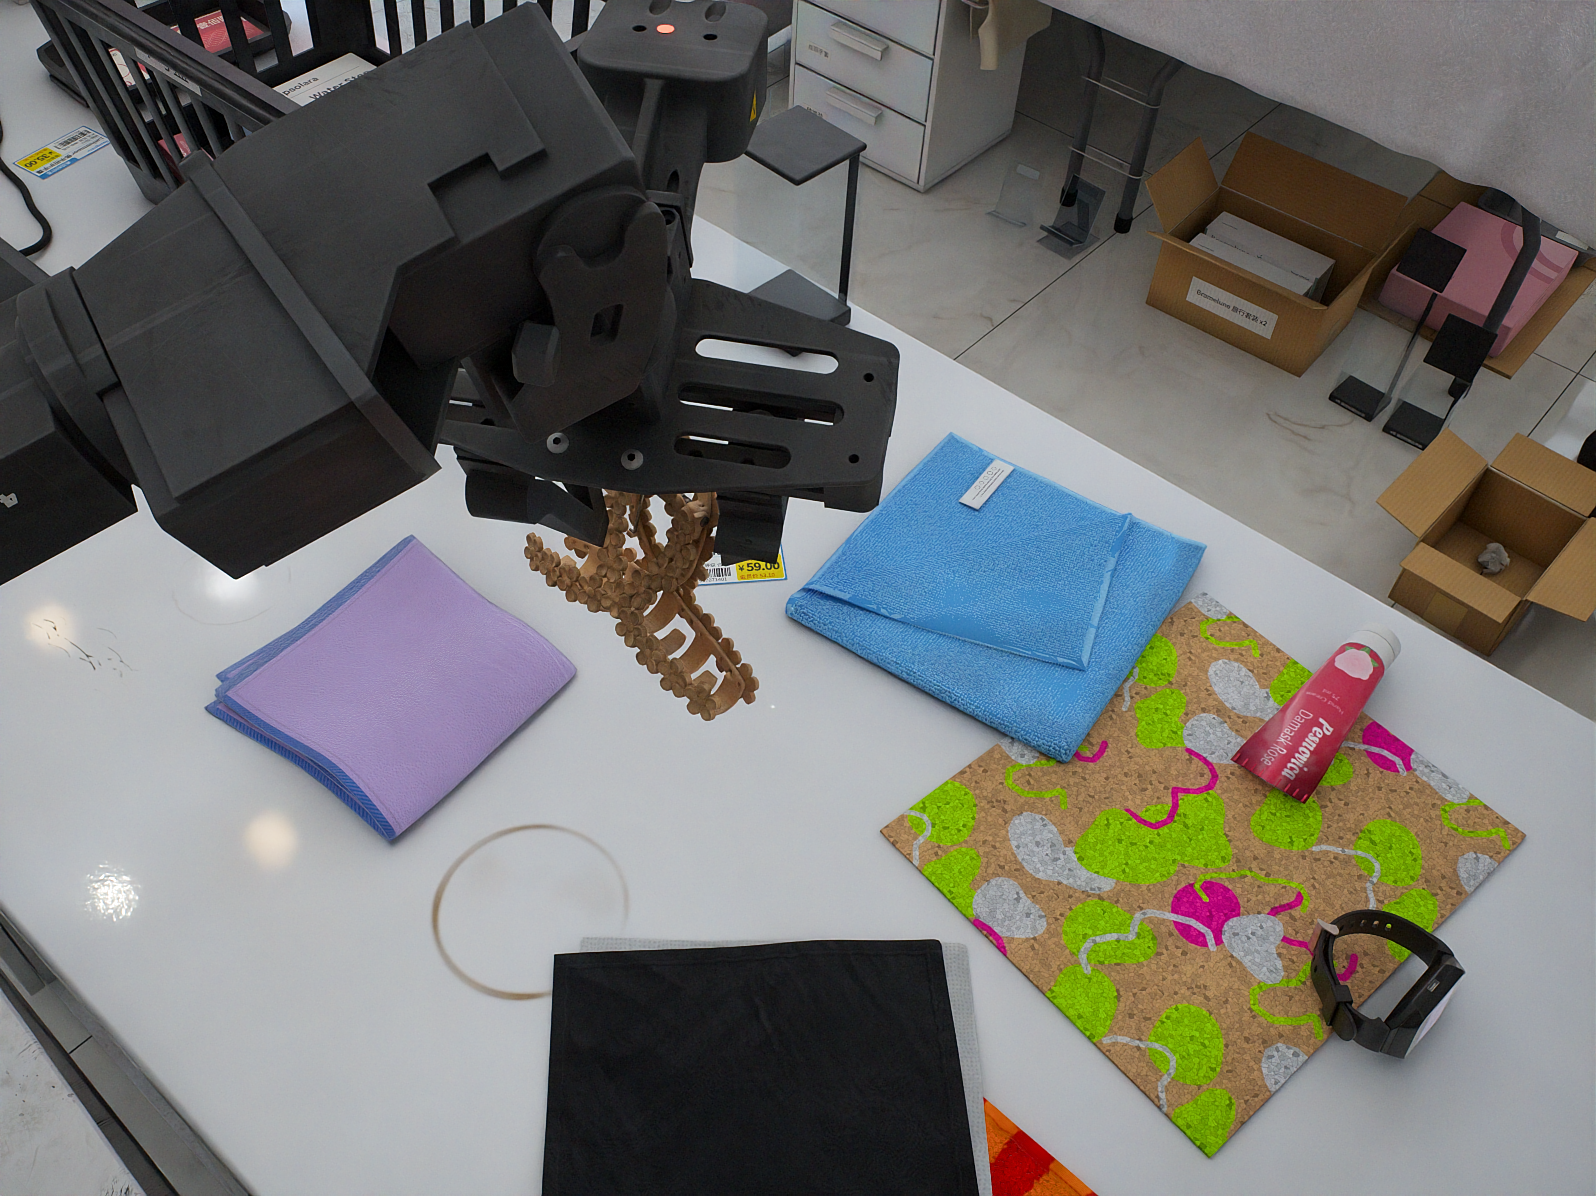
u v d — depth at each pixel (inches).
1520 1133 27.73
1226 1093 27.90
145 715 32.73
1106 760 32.88
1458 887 31.09
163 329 10.88
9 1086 25.62
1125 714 33.75
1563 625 83.68
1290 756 32.44
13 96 48.99
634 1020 28.39
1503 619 76.63
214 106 36.75
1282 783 32.03
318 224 11.04
